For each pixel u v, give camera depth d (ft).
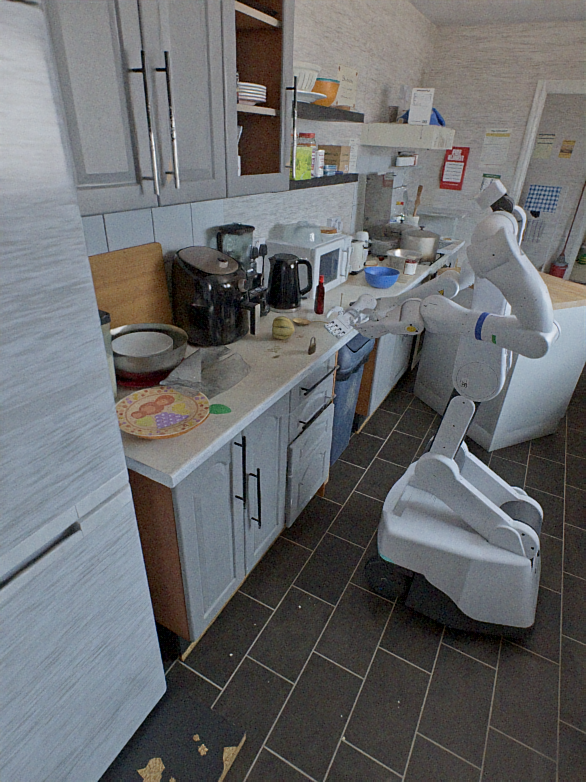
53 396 2.553
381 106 10.086
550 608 6.010
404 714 4.810
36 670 3.004
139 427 3.777
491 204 4.079
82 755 3.709
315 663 5.232
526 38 11.199
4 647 2.723
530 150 12.157
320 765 4.382
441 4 9.918
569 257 20.994
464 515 5.459
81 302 2.549
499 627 5.393
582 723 4.817
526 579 5.167
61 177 2.255
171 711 4.596
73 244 2.410
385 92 10.071
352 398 8.150
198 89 3.926
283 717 4.729
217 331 5.444
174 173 3.797
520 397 8.603
